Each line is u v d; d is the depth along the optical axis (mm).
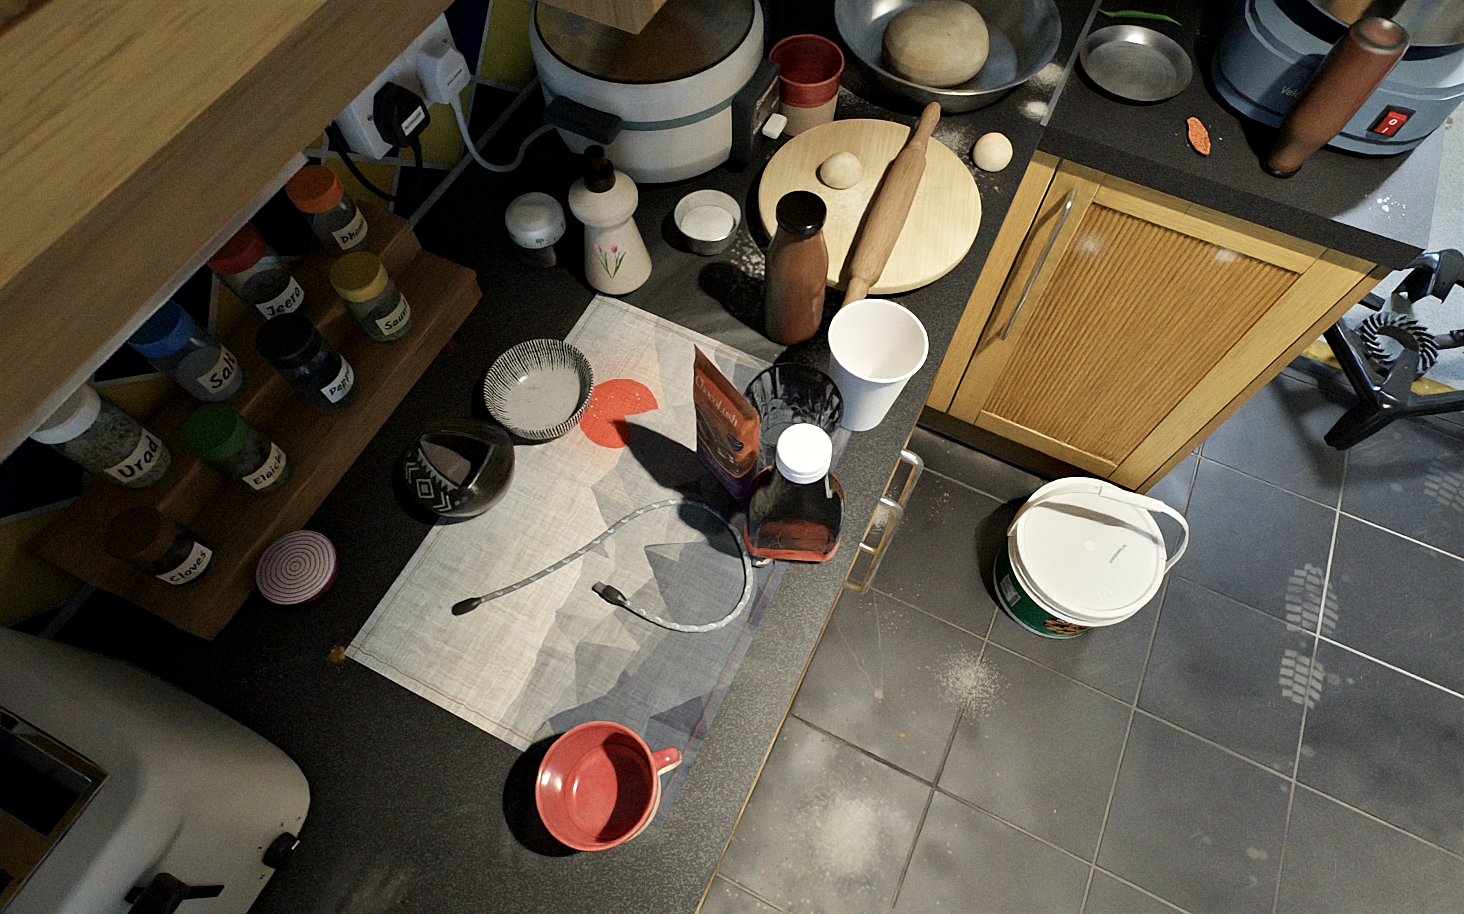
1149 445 1460
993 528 1747
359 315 808
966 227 888
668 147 879
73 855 469
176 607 681
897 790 1510
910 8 1029
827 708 1575
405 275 840
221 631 717
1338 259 1002
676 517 770
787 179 916
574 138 902
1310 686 1608
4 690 510
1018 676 1607
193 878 534
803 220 707
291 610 726
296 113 363
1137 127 1015
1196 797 1512
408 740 679
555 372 828
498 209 940
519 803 658
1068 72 1058
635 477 788
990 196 960
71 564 650
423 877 633
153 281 333
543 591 736
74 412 588
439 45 794
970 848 1468
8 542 650
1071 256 1189
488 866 637
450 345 855
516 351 805
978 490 1788
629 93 818
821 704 1578
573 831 611
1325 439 1846
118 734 499
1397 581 1707
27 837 472
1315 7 916
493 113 986
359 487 781
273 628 719
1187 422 1365
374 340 793
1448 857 1474
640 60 821
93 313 316
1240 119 1024
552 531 762
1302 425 1872
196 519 716
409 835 646
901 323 754
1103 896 1437
